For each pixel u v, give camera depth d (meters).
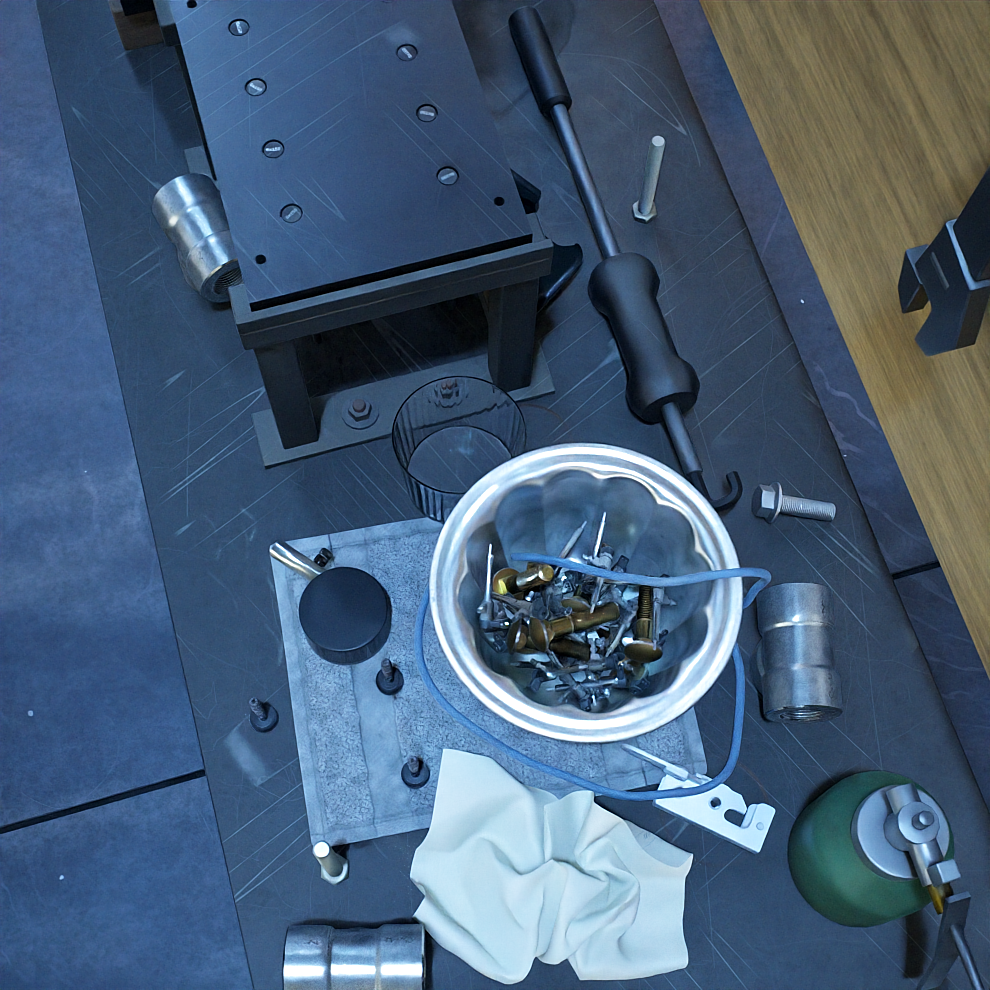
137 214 1.025
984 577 0.717
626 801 0.878
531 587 0.870
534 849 0.844
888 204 0.712
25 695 1.729
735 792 0.872
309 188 0.811
